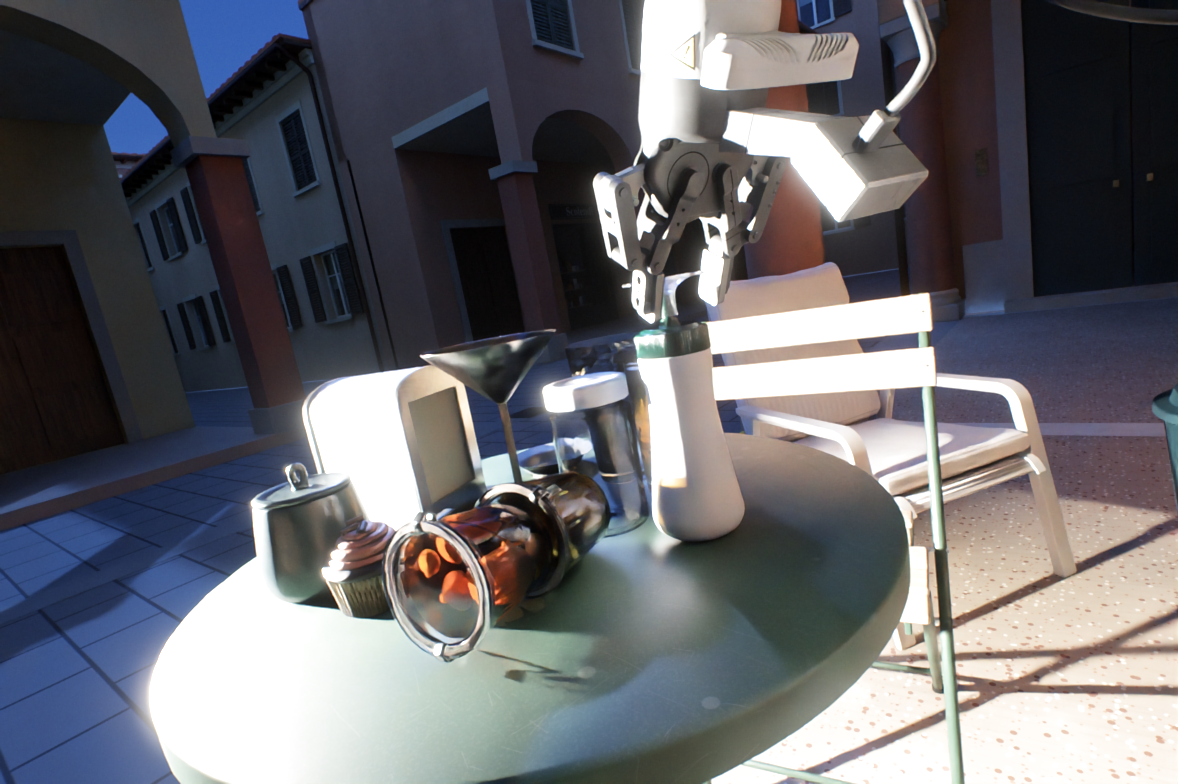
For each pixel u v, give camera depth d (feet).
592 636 1.174
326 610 1.490
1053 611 4.639
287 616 1.496
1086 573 5.038
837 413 6.242
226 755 1.017
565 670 1.083
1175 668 3.882
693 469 1.447
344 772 0.929
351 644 1.306
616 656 1.097
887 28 18.655
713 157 1.226
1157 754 3.315
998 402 10.104
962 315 19.865
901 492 4.619
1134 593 4.679
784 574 1.275
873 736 3.774
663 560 1.436
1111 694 3.769
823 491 1.673
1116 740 3.445
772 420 5.398
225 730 1.086
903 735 3.741
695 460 1.445
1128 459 7.054
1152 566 4.974
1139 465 6.849
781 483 1.787
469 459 2.131
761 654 1.030
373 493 1.931
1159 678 3.826
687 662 1.044
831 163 0.884
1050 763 3.375
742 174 1.286
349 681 1.169
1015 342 14.571
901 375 3.277
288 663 1.275
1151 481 6.424
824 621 1.090
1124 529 5.597
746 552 1.402
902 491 4.608
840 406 6.251
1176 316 14.254
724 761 0.912
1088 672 3.978
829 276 6.541
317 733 1.032
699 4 0.996
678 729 0.897
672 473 1.467
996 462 5.023
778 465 1.946
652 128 1.150
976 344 15.158
